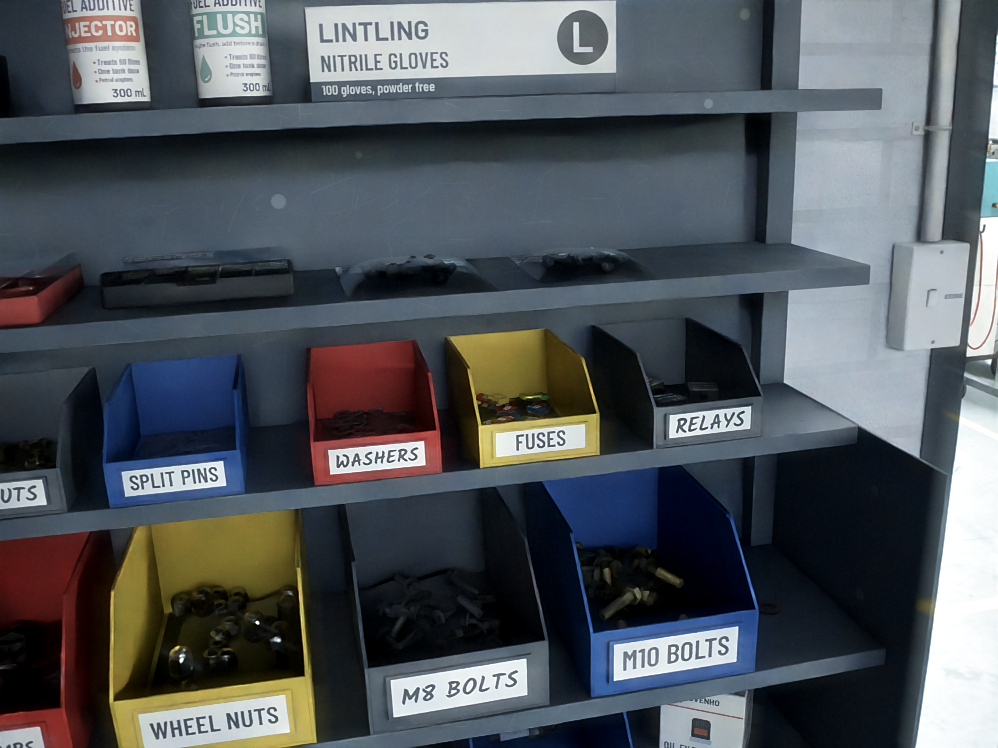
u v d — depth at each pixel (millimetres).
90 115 634
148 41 780
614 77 718
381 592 907
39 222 800
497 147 868
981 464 3577
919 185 983
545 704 761
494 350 917
